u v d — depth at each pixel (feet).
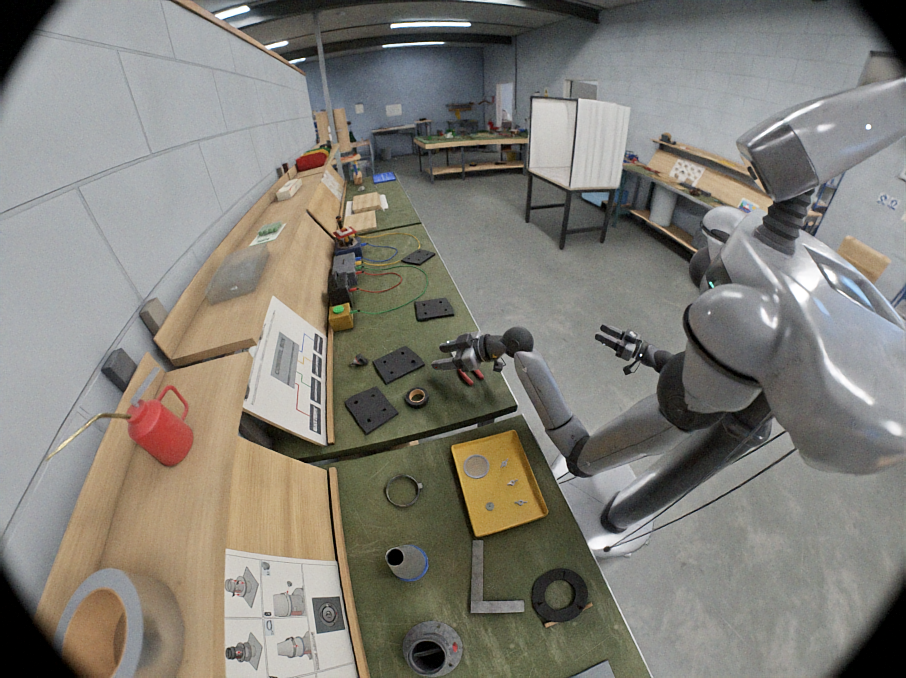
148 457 0.802
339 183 7.950
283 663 0.800
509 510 1.844
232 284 1.773
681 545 3.308
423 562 1.527
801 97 4.019
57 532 0.395
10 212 0.390
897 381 0.358
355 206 6.293
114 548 0.509
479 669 1.066
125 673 0.217
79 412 0.637
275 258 1.998
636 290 8.413
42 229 0.526
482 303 8.159
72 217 0.667
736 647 1.896
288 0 6.513
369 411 2.482
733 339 0.739
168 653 0.320
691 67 6.877
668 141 9.122
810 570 2.230
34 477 0.387
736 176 7.173
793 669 1.362
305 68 18.328
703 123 7.573
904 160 5.233
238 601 0.880
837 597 1.742
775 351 0.656
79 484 0.544
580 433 2.050
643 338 6.872
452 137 17.029
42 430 0.462
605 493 3.487
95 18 0.521
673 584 2.888
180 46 1.244
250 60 2.640
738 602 2.357
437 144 15.651
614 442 1.514
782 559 2.557
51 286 0.576
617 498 3.114
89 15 0.485
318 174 4.243
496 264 9.669
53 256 0.584
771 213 0.930
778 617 1.956
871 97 0.326
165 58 1.119
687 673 1.870
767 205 6.220
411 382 2.751
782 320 0.660
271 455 1.702
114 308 0.928
